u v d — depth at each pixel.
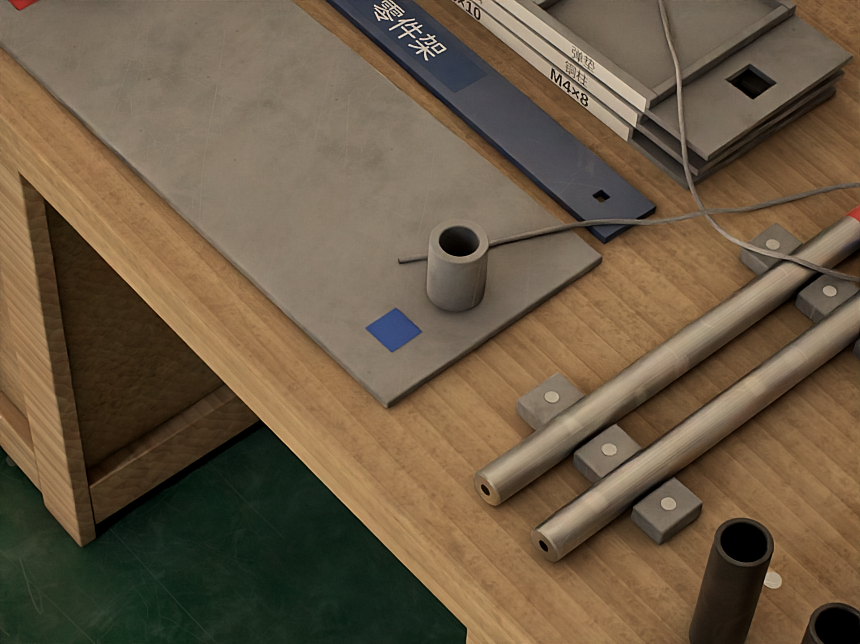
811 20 1.305
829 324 1.122
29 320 1.659
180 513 1.913
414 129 1.222
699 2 1.265
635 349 1.131
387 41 1.269
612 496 1.046
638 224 1.181
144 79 1.240
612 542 1.051
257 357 1.118
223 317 1.135
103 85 1.236
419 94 1.249
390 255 1.159
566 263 1.160
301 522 1.912
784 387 1.102
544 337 1.134
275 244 1.161
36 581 1.860
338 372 1.114
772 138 1.237
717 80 1.222
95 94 1.231
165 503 1.919
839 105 1.257
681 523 1.051
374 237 1.167
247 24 1.274
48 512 1.908
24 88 1.241
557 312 1.146
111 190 1.191
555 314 1.145
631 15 1.255
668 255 1.175
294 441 1.117
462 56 1.262
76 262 1.645
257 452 1.960
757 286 1.137
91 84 1.236
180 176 1.191
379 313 1.133
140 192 1.191
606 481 1.052
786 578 1.041
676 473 1.080
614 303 1.151
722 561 0.948
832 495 1.074
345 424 1.092
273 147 1.209
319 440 1.088
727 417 1.082
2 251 1.625
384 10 1.286
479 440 1.089
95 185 1.193
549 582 1.035
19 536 1.890
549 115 1.242
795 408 1.109
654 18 1.254
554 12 1.254
